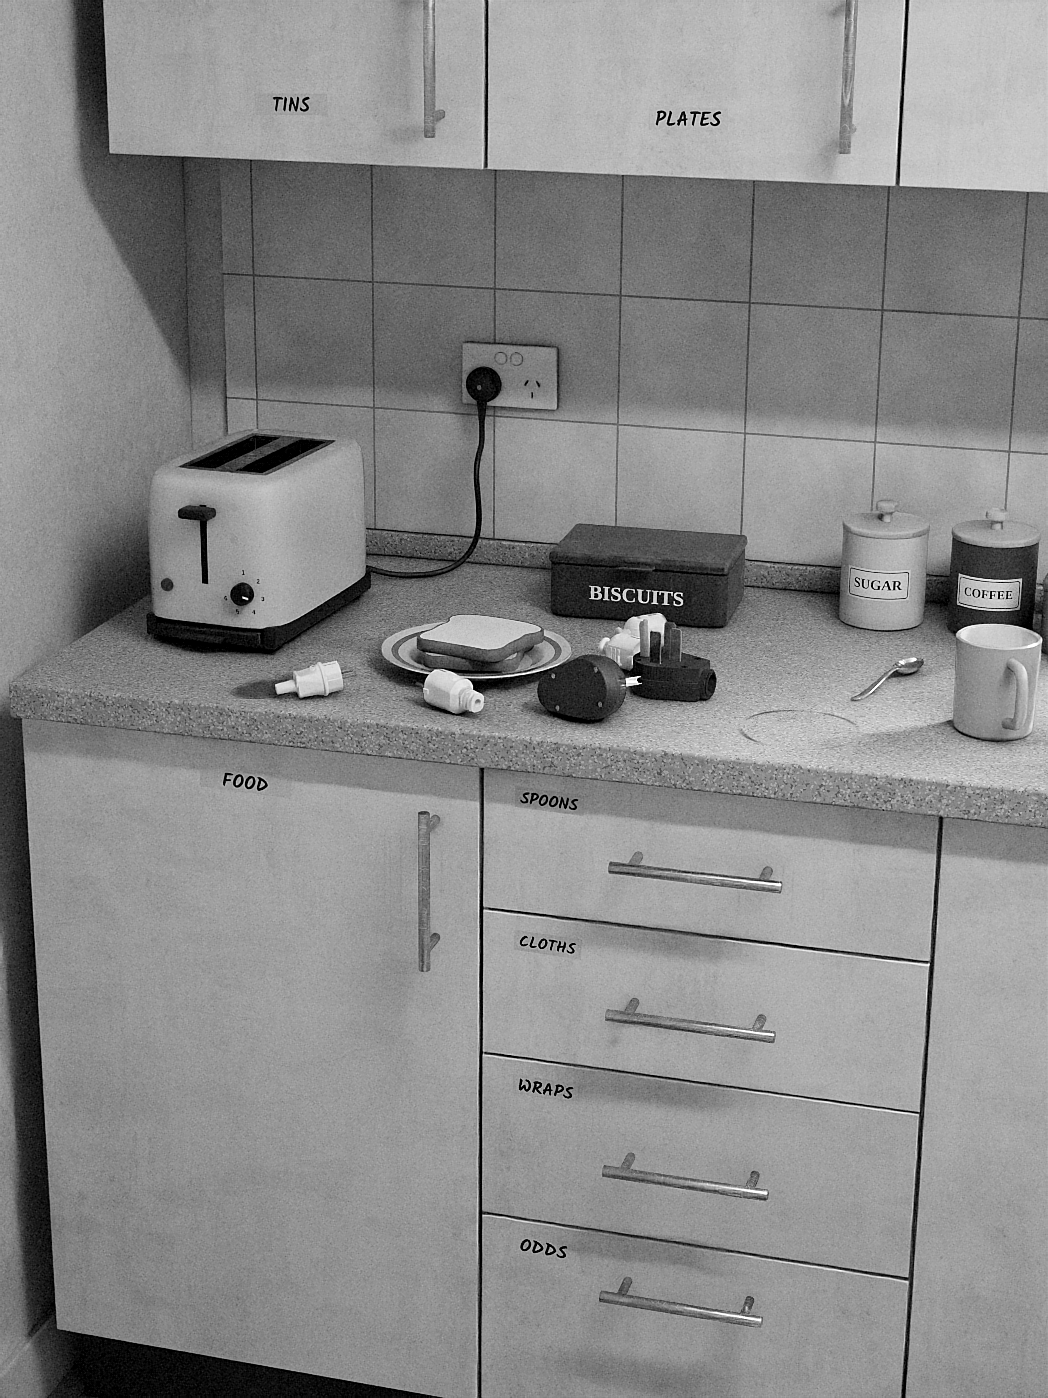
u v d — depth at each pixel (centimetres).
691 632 276.0
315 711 249.4
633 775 240.8
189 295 303.6
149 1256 276.9
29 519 269.5
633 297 287.6
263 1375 285.3
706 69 247.4
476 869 251.1
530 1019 254.5
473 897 252.1
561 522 298.3
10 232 259.2
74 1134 274.8
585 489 296.2
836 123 245.5
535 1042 255.2
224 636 266.9
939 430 282.3
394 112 257.6
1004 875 235.7
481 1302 268.3
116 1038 269.4
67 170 270.2
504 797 247.8
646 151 251.5
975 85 240.7
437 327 295.3
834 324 282.0
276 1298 273.8
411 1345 270.7
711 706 251.9
